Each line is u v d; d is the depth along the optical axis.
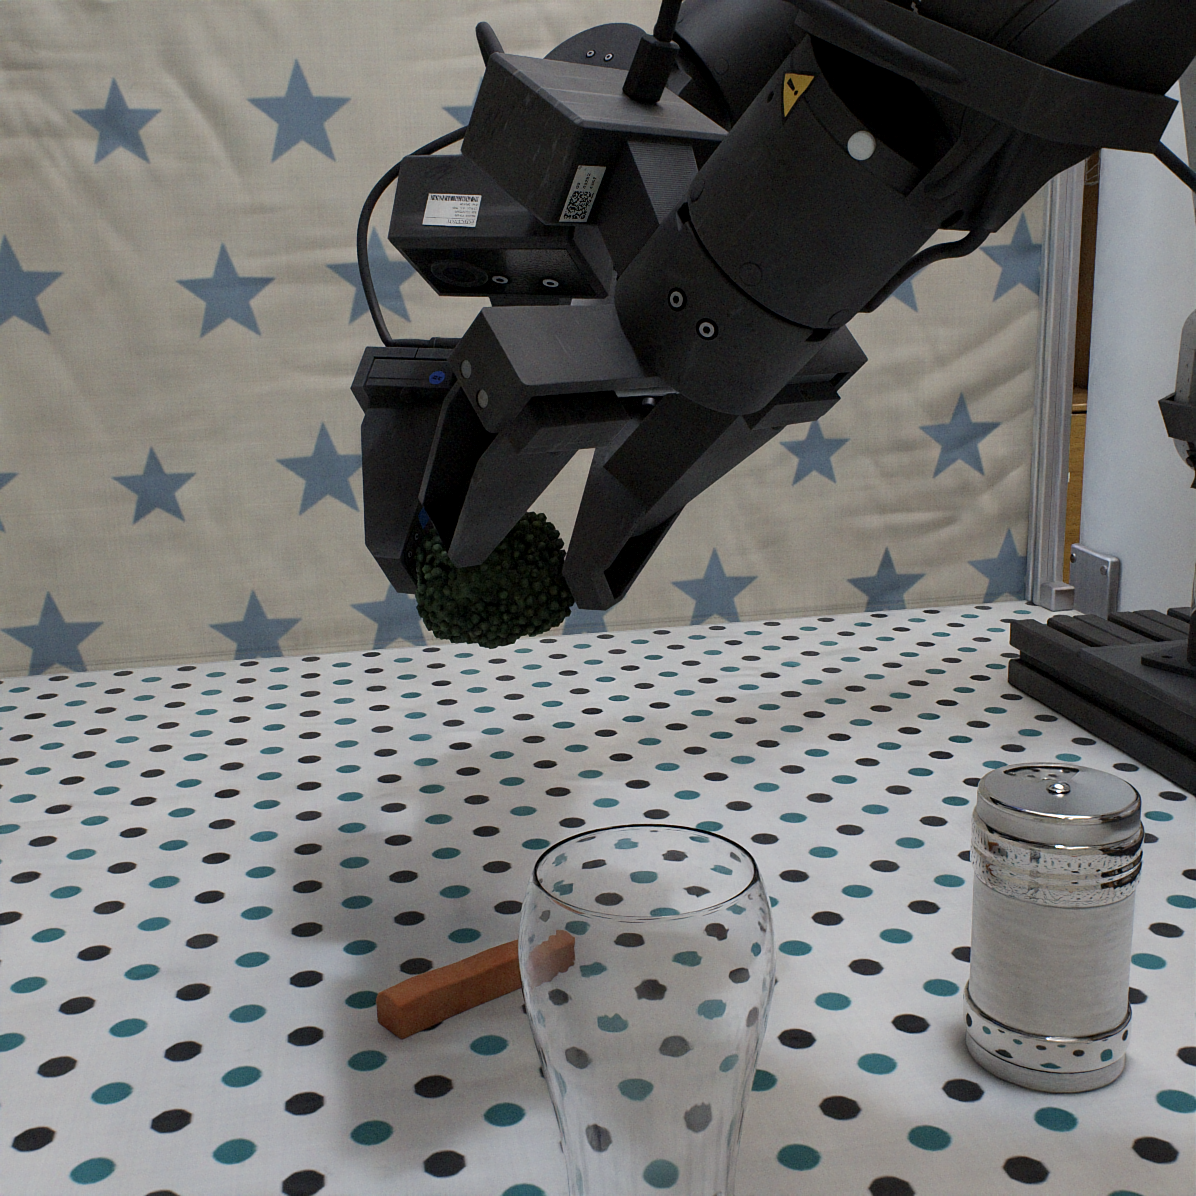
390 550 0.496
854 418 0.999
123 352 0.896
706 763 0.734
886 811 0.664
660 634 0.990
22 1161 0.419
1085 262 3.482
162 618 0.939
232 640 0.951
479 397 0.371
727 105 0.578
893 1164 0.407
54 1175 0.412
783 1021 0.484
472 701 0.850
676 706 0.829
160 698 0.873
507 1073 0.458
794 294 0.362
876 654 0.925
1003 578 1.050
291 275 0.905
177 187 0.880
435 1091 0.449
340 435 0.934
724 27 0.568
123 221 0.879
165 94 0.867
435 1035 0.482
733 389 0.389
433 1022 0.487
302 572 0.950
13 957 0.545
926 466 1.018
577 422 0.378
